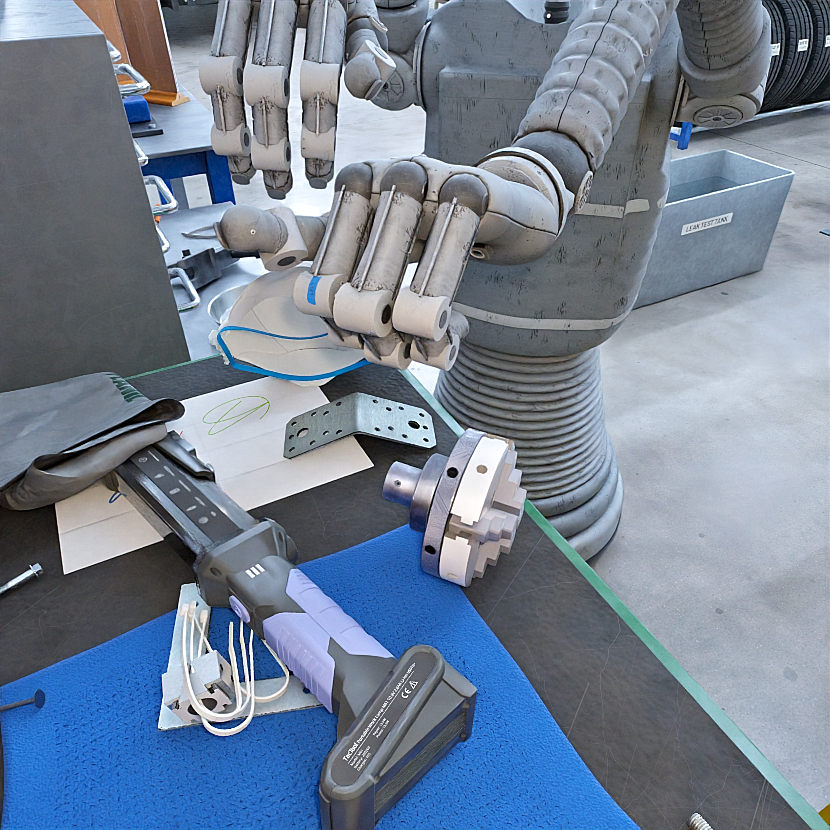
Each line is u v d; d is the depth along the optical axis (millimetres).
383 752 312
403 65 1207
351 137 4708
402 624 432
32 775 363
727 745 372
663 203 1229
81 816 347
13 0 888
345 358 662
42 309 803
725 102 1083
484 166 526
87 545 492
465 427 1538
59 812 348
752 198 2686
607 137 602
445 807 346
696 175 2994
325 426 569
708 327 2614
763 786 356
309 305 407
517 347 1362
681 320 2660
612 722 383
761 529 1794
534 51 1130
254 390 642
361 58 482
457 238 385
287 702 389
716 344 2517
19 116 692
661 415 2185
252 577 412
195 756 369
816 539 1764
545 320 1324
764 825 341
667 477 1955
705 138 4539
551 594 452
